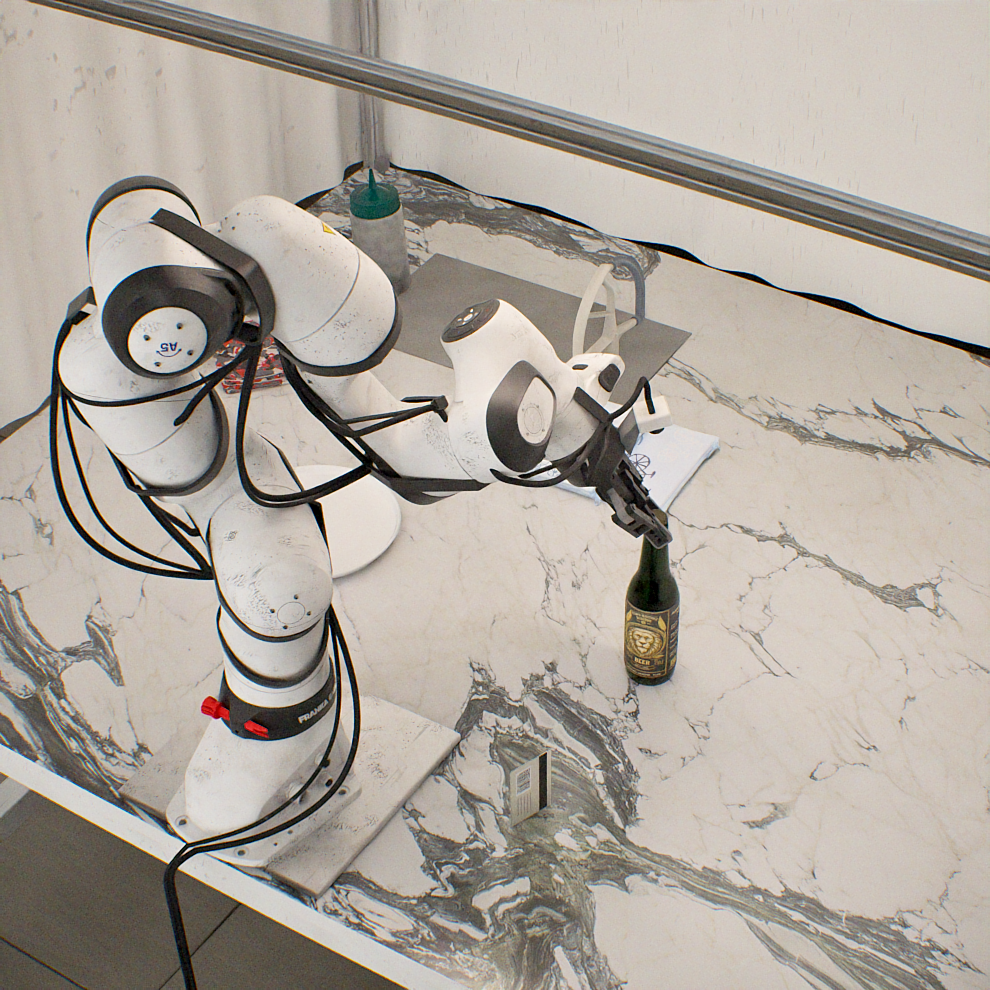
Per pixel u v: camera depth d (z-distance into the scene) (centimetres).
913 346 282.2
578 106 296.4
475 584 244.0
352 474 200.3
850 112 272.2
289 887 207.2
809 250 288.3
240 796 206.9
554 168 306.0
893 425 267.9
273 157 301.4
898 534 250.4
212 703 208.0
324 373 184.0
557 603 241.2
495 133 307.4
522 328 199.4
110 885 303.1
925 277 279.4
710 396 273.2
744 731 224.3
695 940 201.3
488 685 230.5
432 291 293.3
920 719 225.2
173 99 276.3
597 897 206.0
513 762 221.0
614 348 275.6
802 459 262.3
